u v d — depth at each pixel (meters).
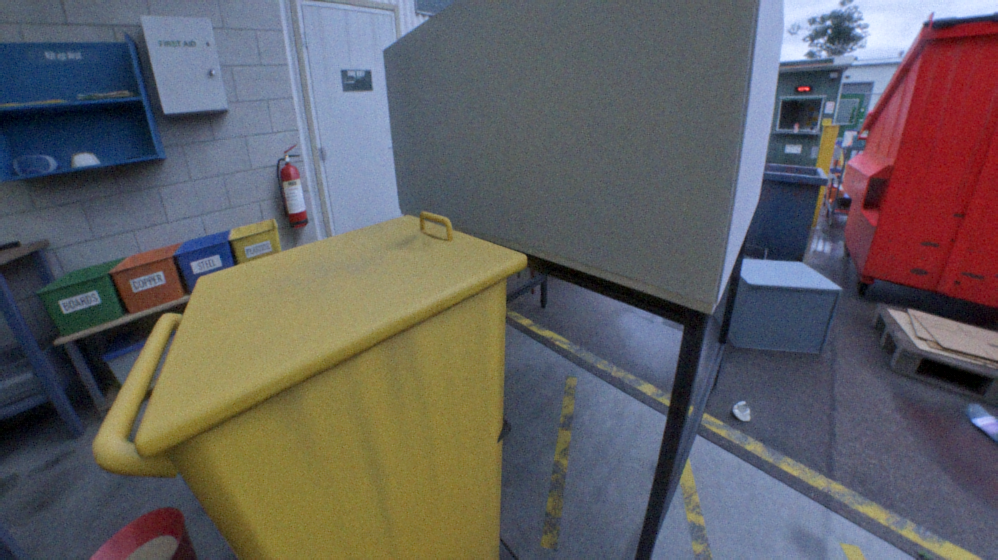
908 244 1.716
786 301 1.554
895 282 1.802
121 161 1.449
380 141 2.867
